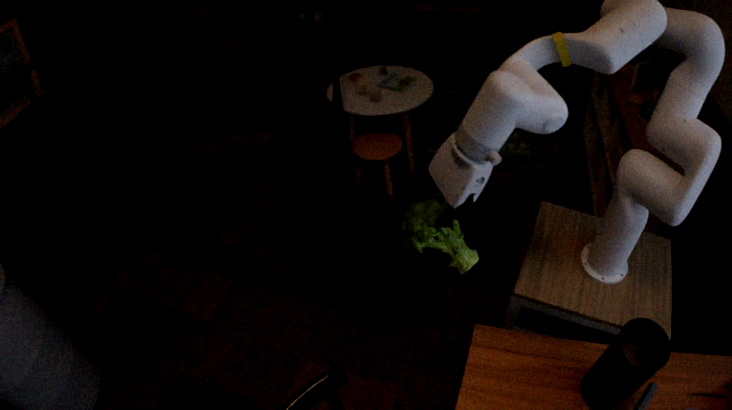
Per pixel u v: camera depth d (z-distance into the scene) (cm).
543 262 86.7
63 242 157.9
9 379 90.2
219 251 200.4
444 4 314.7
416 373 145.8
